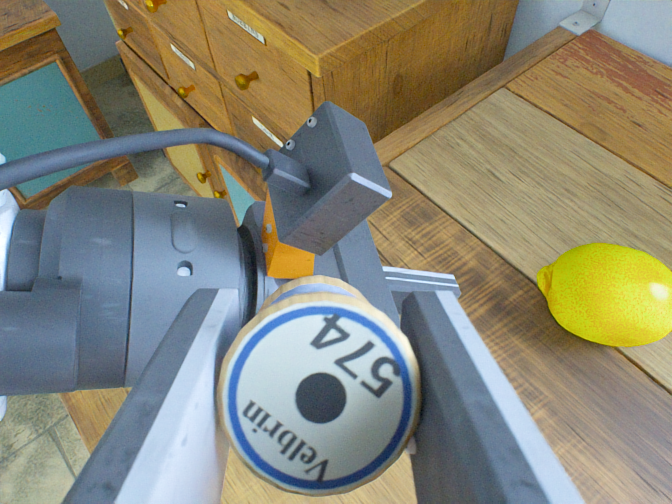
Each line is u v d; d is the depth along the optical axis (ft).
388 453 0.235
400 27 1.704
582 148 1.634
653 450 1.107
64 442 3.588
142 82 3.558
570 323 1.170
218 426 0.247
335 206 0.581
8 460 3.529
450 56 2.112
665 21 1.849
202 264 0.650
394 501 1.070
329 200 0.570
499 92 1.805
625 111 1.728
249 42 1.950
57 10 5.149
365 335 0.234
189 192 4.897
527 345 1.259
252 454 0.231
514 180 1.567
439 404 0.207
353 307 0.234
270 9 1.694
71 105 4.091
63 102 4.031
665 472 1.081
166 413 0.184
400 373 0.235
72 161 0.361
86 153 0.371
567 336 1.269
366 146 0.620
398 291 0.880
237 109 2.498
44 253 0.591
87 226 0.610
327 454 0.233
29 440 3.610
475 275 1.380
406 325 0.287
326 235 0.622
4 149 3.955
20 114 3.866
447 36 2.005
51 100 3.957
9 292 0.529
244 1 1.729
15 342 0.492
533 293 1.341
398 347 0.235
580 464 1.098
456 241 1.446
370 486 1.089
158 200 0.693
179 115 3.302
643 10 1.888
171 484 0.167
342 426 0.233
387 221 1.496
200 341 0.236
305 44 1.572
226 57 2.224
